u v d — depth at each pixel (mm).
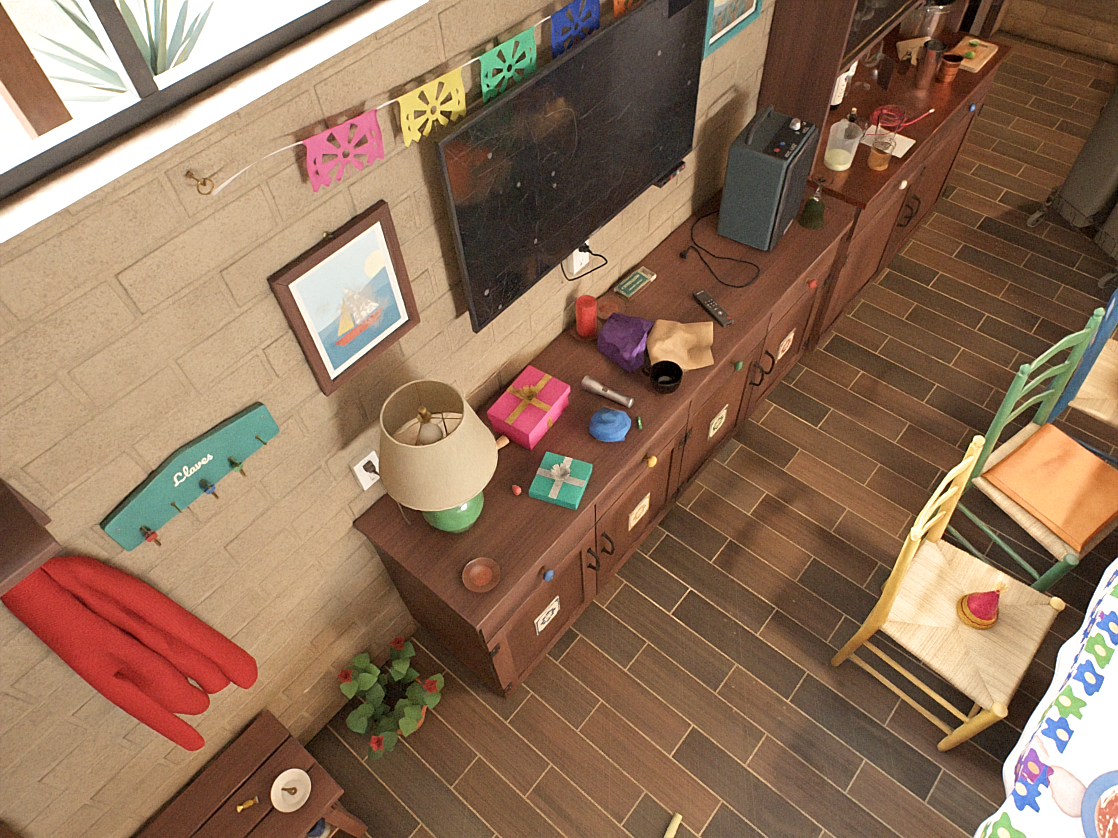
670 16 1895
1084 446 2825
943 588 2353
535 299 2252
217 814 2073
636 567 2922
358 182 1503
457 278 1914
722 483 3119
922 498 3038
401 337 1827
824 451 3185
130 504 1456
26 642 1457
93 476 1380
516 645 2333
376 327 1752
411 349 1911
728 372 2559
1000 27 4986
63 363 1226
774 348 2912
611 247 2449
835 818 2399
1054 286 3665
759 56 2558
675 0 1876
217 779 2124
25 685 1508
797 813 2412
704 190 2772
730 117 2634
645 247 2637
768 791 2452
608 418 2175
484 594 1968
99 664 1452
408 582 2267
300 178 1394
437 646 2778
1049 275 3709
